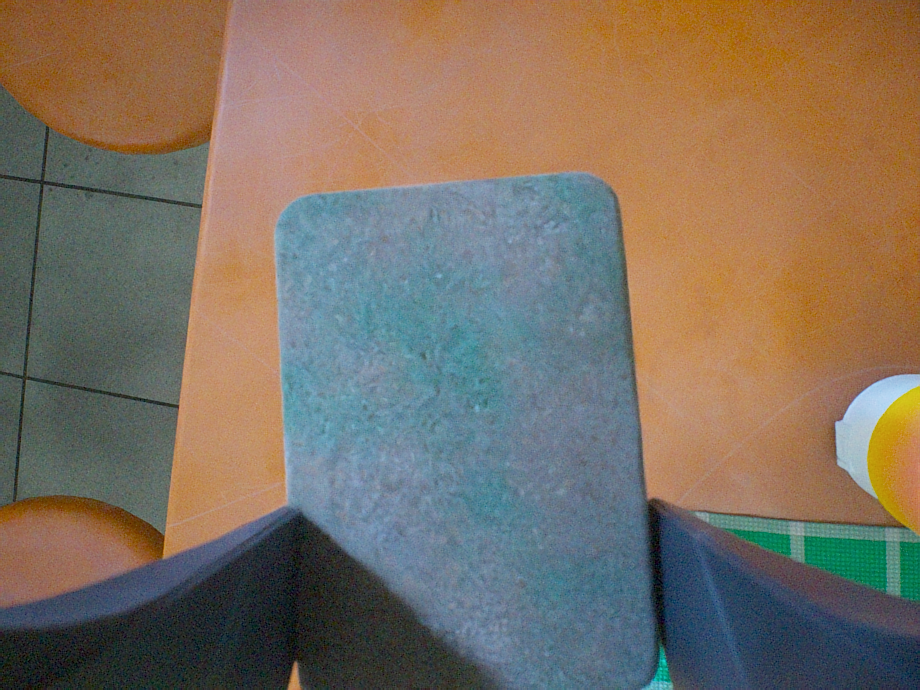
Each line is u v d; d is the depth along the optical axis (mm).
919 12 207
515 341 125
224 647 92
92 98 549
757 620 84
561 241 126
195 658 83
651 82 217
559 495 123
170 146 555
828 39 210
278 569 113
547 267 126
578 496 123
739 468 225
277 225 130
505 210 127
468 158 225
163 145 552
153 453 1054
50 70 550
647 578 121
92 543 585
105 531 583
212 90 537
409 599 123
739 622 89
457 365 126
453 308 126
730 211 218
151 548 585
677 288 222
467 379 125
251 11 228
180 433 246
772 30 212
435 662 122
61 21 547
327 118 229
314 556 124
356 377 126
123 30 543
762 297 220
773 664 80
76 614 66
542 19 219
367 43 225
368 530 124
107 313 1040
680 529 112
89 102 549
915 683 56
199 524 247
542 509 123
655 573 127
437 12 222
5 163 1035
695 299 222
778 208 217
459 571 123
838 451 216
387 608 123
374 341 127
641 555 121
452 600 122
